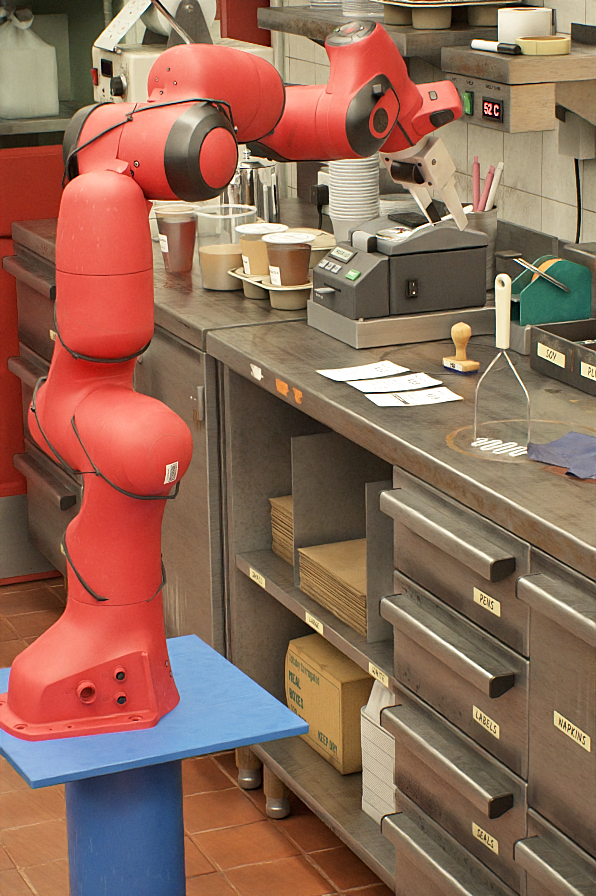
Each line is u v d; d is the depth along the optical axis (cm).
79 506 468.7
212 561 394.9
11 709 260.3
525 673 284.5
